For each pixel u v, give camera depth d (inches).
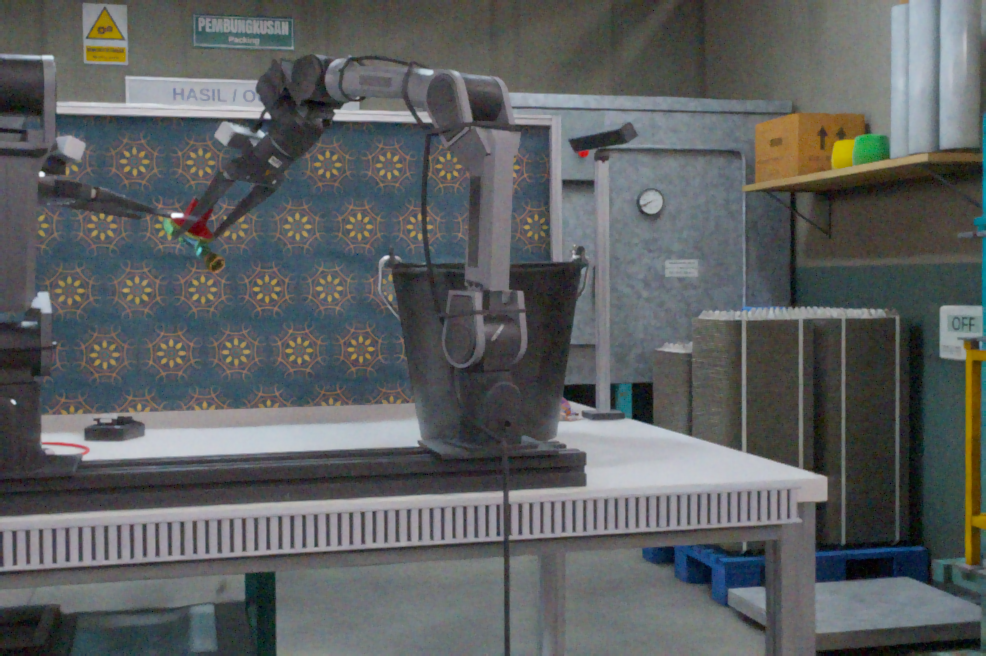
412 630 143.11
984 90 146.66
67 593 162.02
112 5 201.22
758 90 203.97
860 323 157.03
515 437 56.48
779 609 59.92
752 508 57.41
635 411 224.40
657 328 186.78
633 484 57.79
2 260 50.02
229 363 94.24
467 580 166.85
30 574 51.36
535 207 99.66
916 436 161.41
